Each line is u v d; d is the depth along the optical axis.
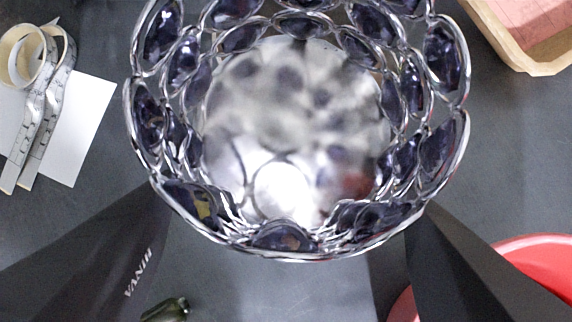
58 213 0.227
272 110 0.135
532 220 0.207
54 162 0.232
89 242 0.070
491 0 0.229
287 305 0.208
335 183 0.134
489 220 0.209
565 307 0.058
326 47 0.137
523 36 0.223
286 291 0.210
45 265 0.062
